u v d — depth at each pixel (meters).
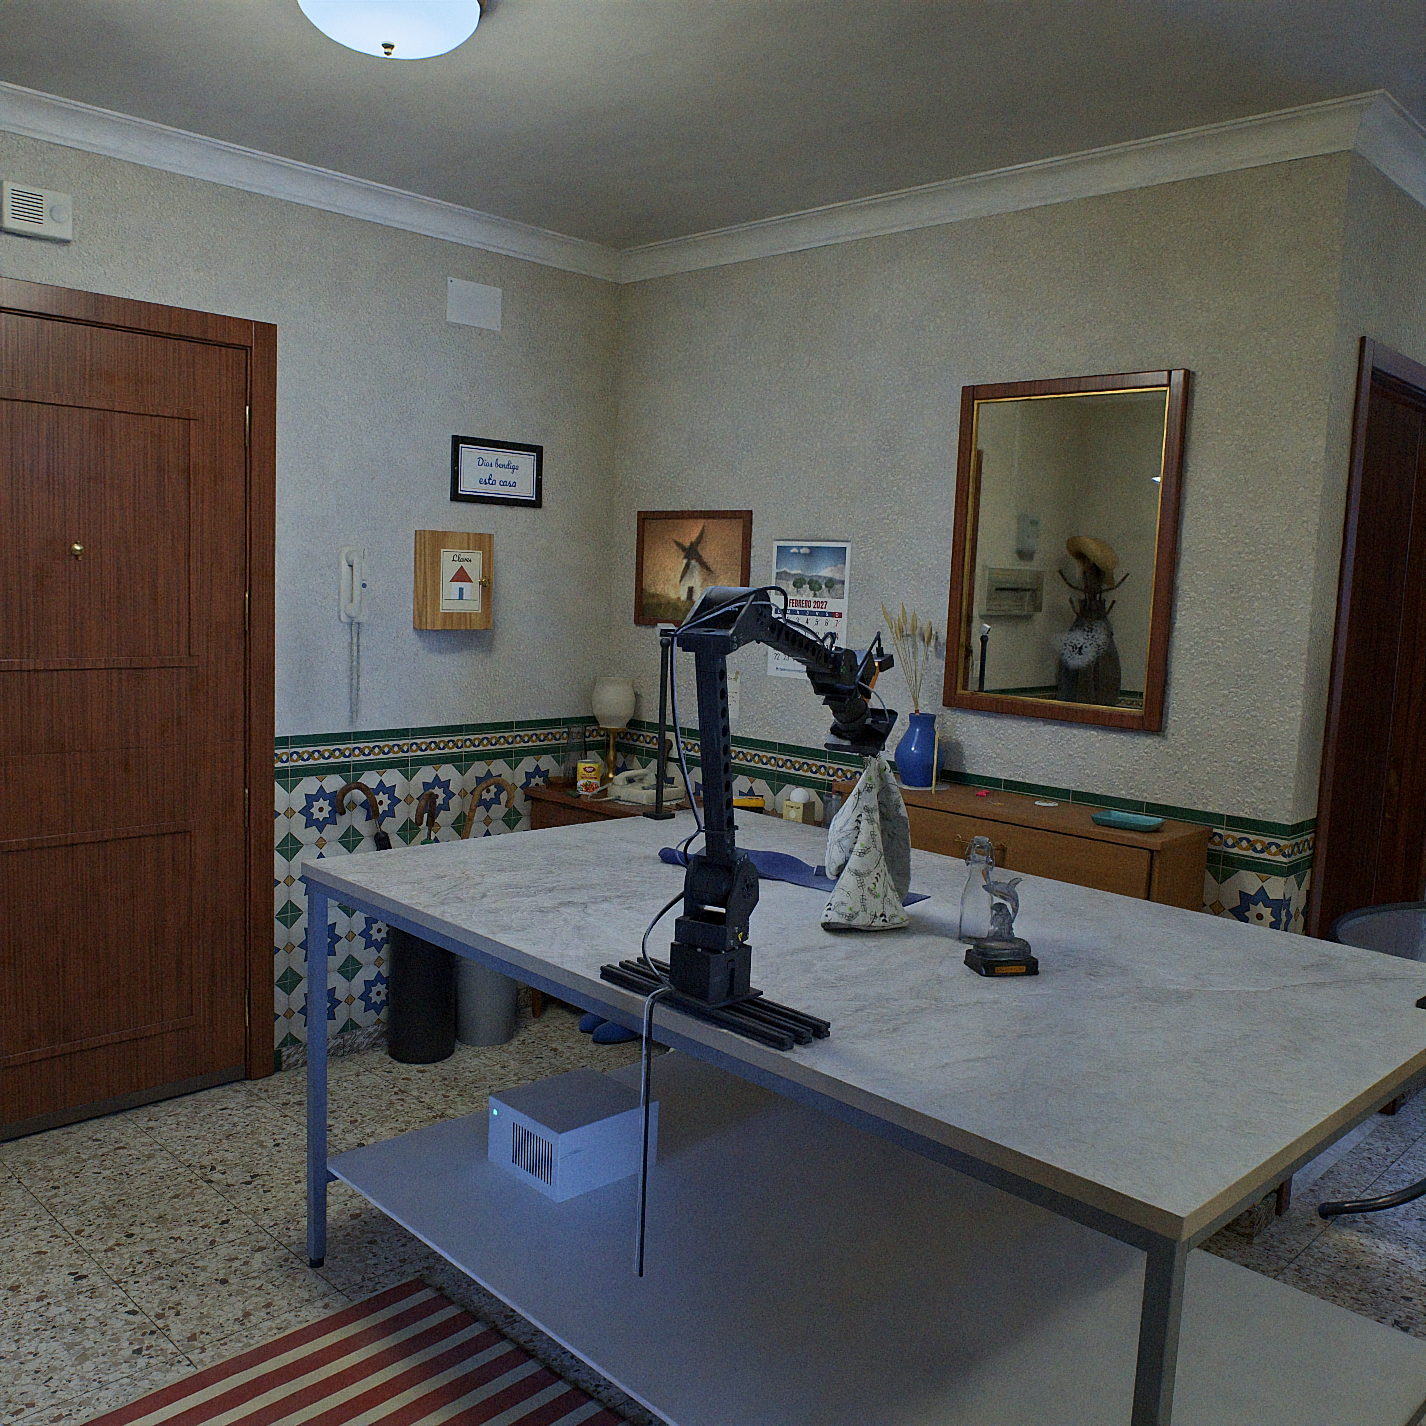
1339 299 2.770
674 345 4.190
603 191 3.573
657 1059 3.375
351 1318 2.529
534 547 4.213
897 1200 2.657
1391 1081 1.705
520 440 4.126
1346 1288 2.798
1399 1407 2.025
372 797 3.801
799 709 3.898
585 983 1.967
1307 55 2.460
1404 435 3.843
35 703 3.164
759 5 2.357
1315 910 3.044
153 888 3.428
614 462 4.419
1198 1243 1.339
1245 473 2.925
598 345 4.313
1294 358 2.836
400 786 3.945
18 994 3.208
